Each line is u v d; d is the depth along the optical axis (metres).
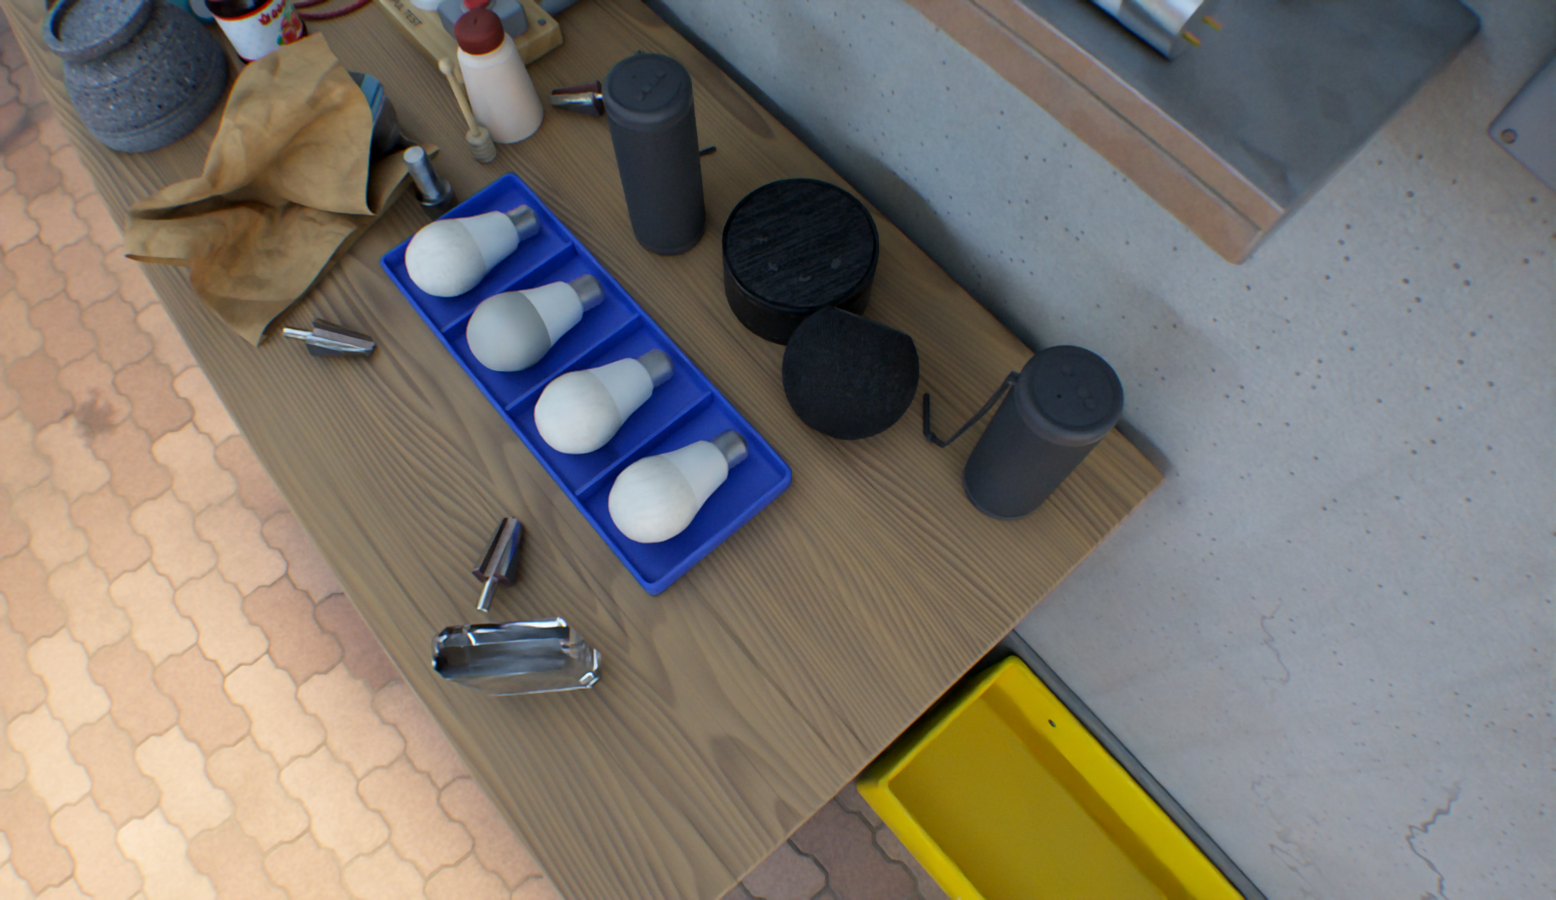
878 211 0.734
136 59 0.704
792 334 0.631
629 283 0.708
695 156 0.632
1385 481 0.495
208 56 0.761
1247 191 0.255
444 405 0.670
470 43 0.666
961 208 0.667
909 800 1.351
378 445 0.658
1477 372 0.401
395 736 1.424
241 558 1.533
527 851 0.557
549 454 0.651
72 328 1.710
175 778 1.395
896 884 1.343
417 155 0.676
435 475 0.650
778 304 0.637
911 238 0.751
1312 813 0.815
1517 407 0.393
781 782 0.572
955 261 0.720
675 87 0.577
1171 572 0.758
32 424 1.632
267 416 0.668
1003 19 0.289
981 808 1.345
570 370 0.663
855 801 1.388
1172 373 0.594
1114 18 0.293
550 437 0.611
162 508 1.567
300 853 1.356
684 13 0.808
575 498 0.617
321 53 0.675
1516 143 0.283
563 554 0.627
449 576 0.622
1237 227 0.267
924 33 0.573
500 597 0.616
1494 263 0.360
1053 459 0.517
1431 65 0.289
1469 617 0.500
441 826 1.374
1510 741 0.528
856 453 0.654
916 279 0.709
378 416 0.667
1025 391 0.497
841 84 0.686
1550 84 0.260
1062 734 1.197
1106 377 0.499
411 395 0.673
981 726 1.390
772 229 0.660
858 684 0.594
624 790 0.570
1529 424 0.392
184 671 1.460
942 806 1.347
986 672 1.218
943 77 0.587
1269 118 0.277
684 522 0.595
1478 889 0.652
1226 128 0.275
